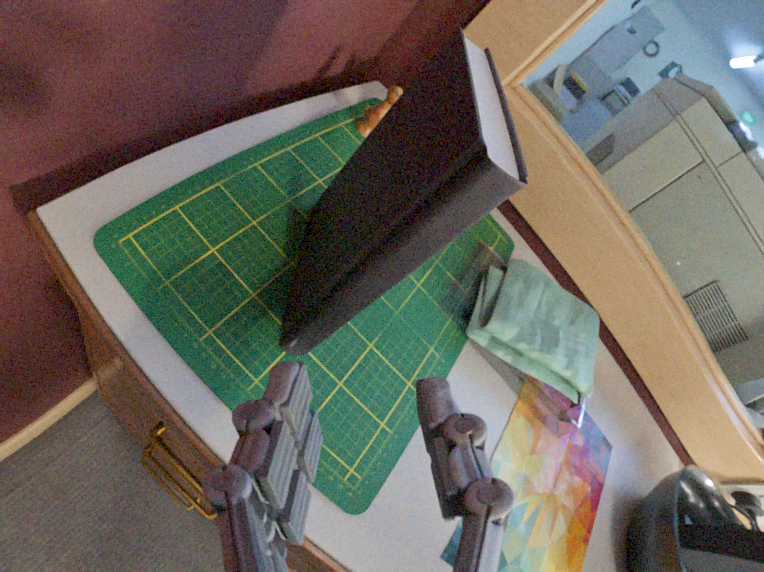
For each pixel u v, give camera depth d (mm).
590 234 562
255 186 374
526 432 427
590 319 497
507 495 106
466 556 90
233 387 279
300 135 441
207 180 346
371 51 581
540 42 461
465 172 170
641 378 638
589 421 507
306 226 386
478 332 426
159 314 270
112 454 782
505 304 442
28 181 257
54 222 248
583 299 634
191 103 369
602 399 553
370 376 349
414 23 546
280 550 117
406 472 325
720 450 591
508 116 200
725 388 577
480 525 99
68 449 725
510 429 415
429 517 315
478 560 88
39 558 621
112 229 274
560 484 419
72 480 701
